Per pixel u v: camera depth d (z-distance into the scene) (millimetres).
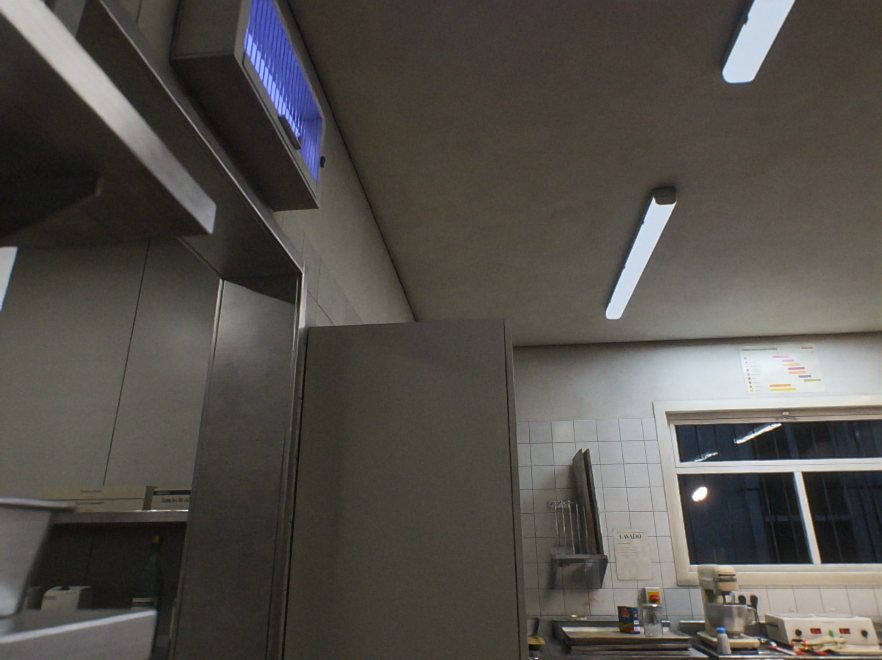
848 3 1565
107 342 2077
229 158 1122
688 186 2354
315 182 1357
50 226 486
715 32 1650
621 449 3887
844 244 2817
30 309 2159
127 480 1892
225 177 1127
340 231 1979
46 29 323
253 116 1072
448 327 1535
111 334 2086
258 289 1524
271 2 1120
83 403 2004
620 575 3623
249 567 1283
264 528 1309
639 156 2171
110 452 1932
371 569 1348
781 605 3478
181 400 1969
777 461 3841
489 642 1270
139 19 874
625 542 3685
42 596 1793
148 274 2157
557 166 2224
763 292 3343
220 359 1465
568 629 3294
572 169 2242
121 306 2122
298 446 1472
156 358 2034
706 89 1855
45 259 2230
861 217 2587
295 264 1473
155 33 915
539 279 3158
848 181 2330
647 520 3718
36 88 341
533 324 3793
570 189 2367
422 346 1525
